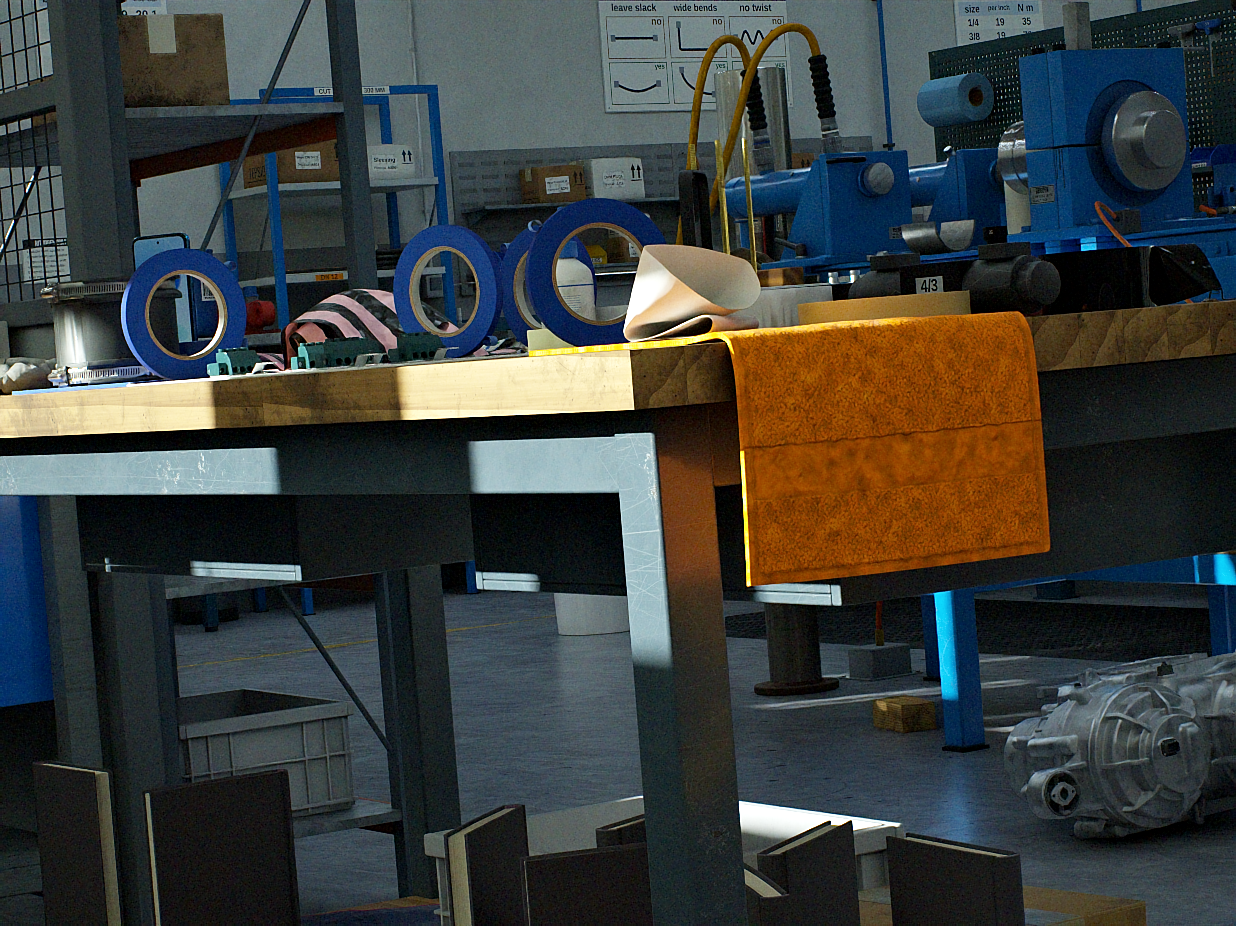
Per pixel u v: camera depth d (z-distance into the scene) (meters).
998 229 6.339
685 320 2.305
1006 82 10.202
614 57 11.993
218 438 2.689
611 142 11.989
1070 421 2.333
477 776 6.345
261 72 11.162
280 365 2.969
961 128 10.412
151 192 10.919
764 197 6.837
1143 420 2.374
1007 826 5.217
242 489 2.659
